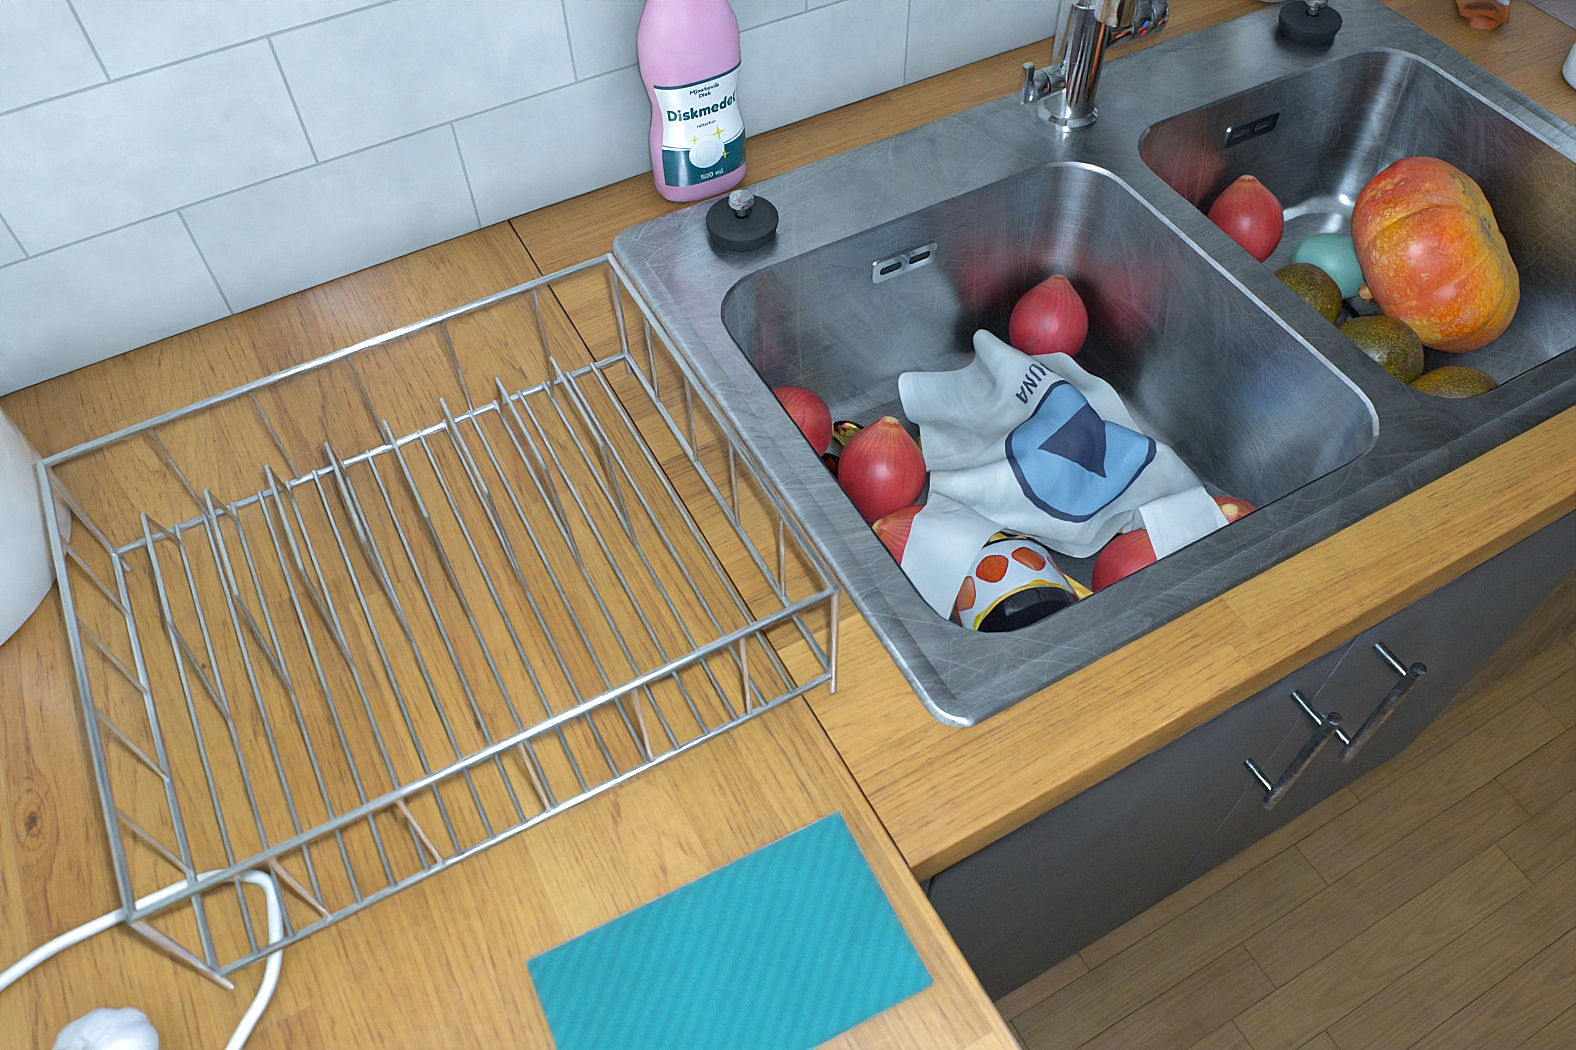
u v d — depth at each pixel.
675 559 0.719
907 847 0.629
